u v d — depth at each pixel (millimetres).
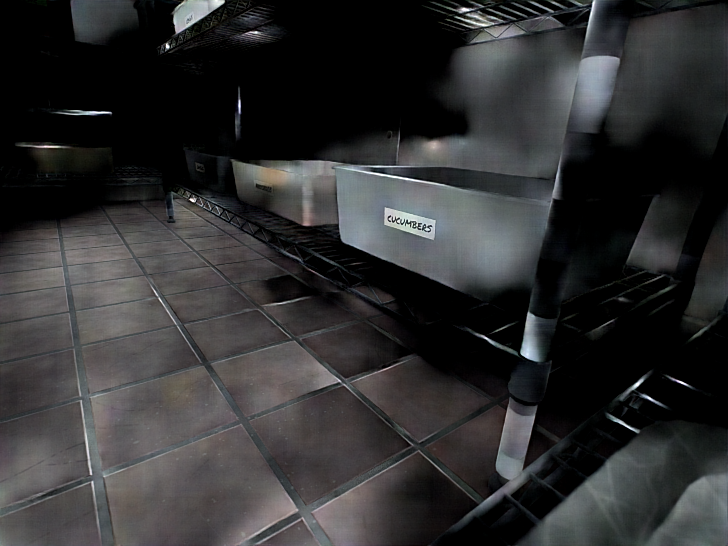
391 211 566
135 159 1809
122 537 342
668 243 645
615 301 703
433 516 379
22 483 387
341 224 680
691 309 634
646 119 644
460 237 477
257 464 426
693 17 580
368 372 605
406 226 548
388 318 791
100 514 361
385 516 376
